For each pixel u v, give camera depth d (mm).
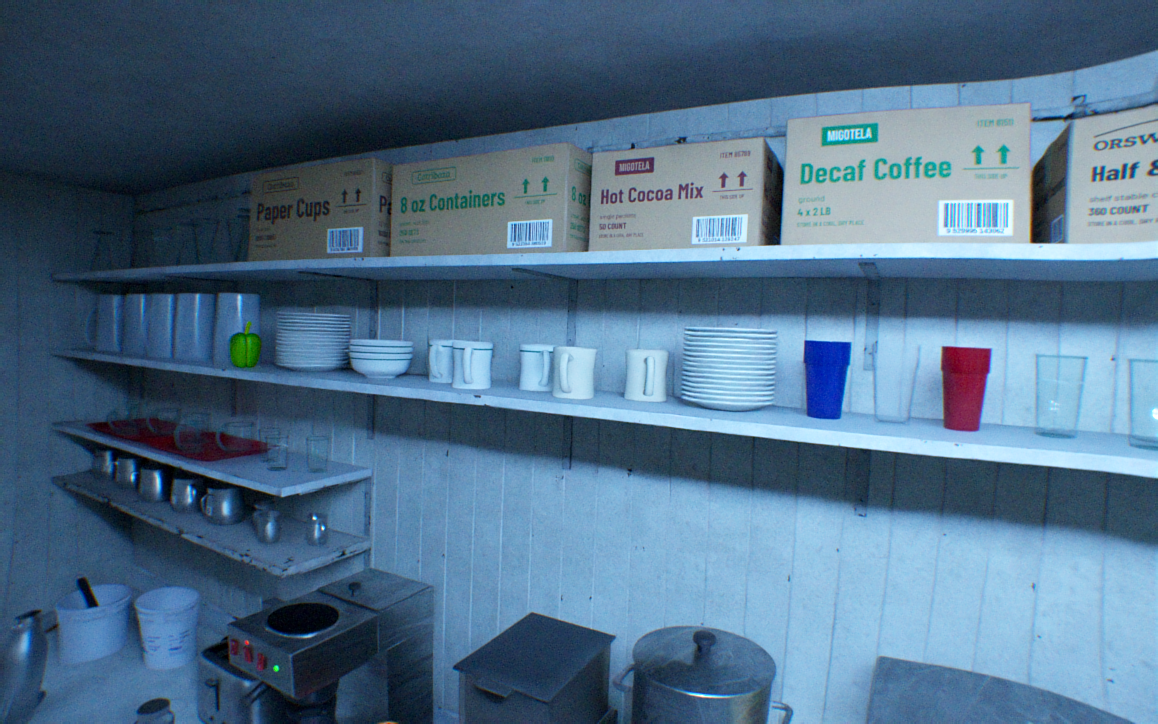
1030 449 797
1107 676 991
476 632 1591
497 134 1533
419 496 1671
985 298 1065
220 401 2075
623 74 1149
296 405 1892
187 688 1752
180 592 1993
